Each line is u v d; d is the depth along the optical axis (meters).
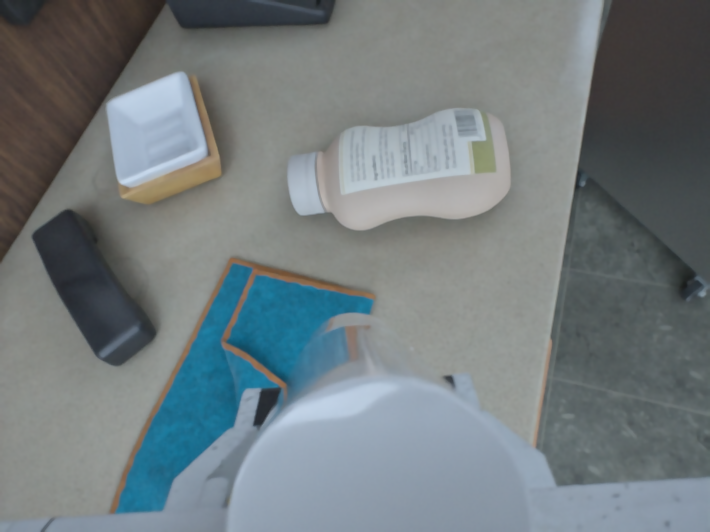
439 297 0.399
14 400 0.431
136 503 0.370
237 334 0.412
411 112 0.488
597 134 1.215
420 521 0.060
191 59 0.587
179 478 0.122
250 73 0.557
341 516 0.060
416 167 0.392
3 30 0.467
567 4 0.512
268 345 0.403
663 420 1.136
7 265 0.500
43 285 0.480
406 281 0.410
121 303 0.413
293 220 0.458
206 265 0.455
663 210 1.155
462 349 0.377
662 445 1.115
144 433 0.392
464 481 0.060
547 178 0.428
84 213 0.511
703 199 1.034
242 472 0.060
